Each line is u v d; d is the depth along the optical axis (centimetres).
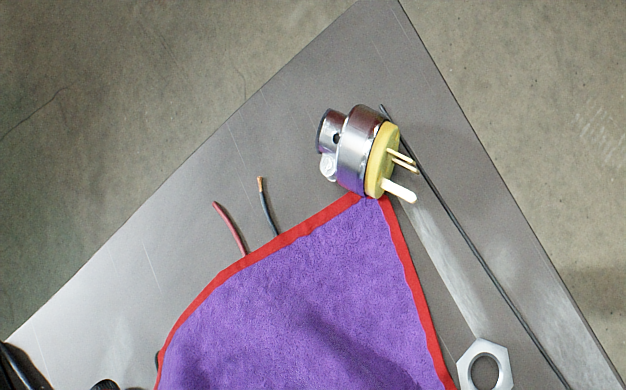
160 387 30.8
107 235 116.4
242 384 30.7
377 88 37.0
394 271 33.8
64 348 31.9
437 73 37.4
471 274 34.5
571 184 124.0
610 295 118.8
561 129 126.8
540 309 34.2
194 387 29.6
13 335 31.8
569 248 120.8
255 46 128.7
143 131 122.7
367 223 34.6
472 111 127.0
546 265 34.8
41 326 32.1
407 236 34.9
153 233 34.1
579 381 33.3
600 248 121.1
